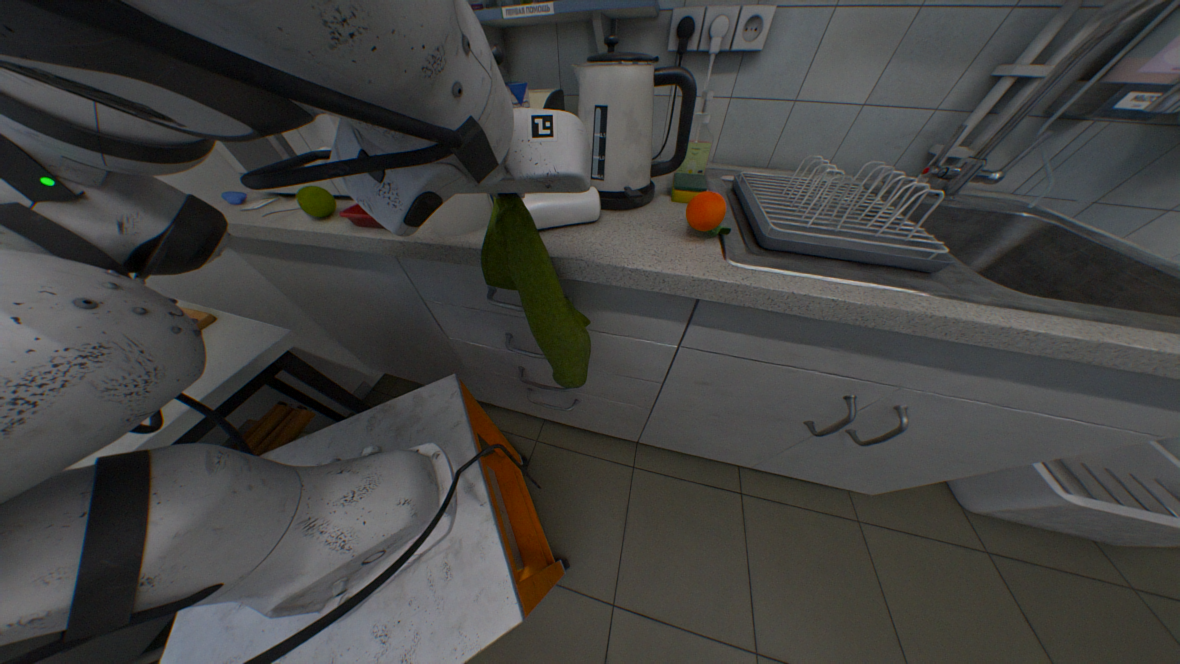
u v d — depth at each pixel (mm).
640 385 621
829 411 508
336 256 559
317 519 234
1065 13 363
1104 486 629
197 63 57
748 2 475
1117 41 382
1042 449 423
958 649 597
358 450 389
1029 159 513
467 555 302
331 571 236
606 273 367
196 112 84
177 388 134
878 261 345
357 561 255
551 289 369
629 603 692
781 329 391
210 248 282
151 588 143
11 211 178
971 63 449
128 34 50
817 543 765
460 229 418
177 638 248
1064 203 544
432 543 303
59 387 96
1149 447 691
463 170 157
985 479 758
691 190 478
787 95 559
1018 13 395
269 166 157
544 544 637
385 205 156
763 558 748
